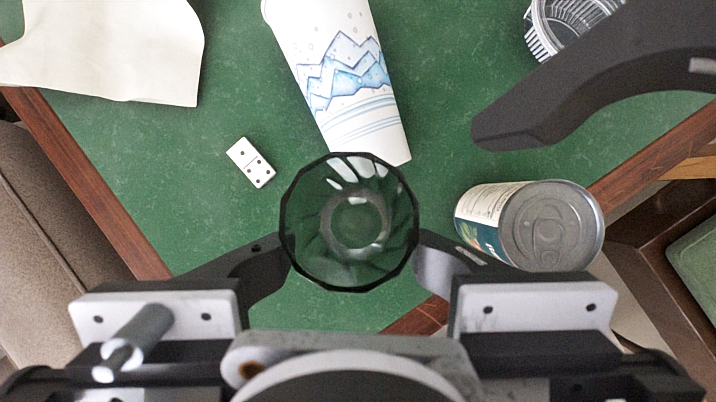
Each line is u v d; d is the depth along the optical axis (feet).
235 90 0.939
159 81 0.892
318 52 0.688
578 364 0.246
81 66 0.885
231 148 0.917
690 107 0.926
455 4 0.925
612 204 0.935
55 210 1.326
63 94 0.945
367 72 0.705
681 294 1.741
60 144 0.948
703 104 0.925
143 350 0.216
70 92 0.945
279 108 0.939
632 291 2.124
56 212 1.324
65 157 0.949
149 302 0.248
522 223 0.620
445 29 0.928
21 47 0.853
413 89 0.933
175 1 0.851
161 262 0.956
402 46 0.930
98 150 0.949
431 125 0.936
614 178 0.933
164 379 0.241
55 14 0.868
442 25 0.927
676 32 0.208
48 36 0.858
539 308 0.259
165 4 0.879
